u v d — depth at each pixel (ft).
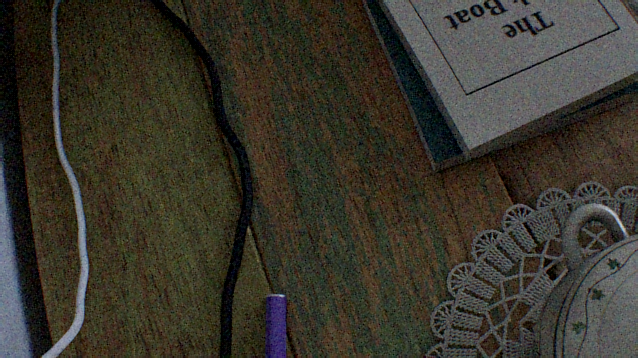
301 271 1.069
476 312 0.988
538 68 1.034
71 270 1.143
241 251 1.086
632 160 1.036
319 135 1.166
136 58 1.317
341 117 1.173
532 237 1.027
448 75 1.058
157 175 1.192
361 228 1.081
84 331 1.089
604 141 1.061
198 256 1.111
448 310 0.991
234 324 1.050
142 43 1.331
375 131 1.150
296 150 1.162
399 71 1.134
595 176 1.039
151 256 1.126
